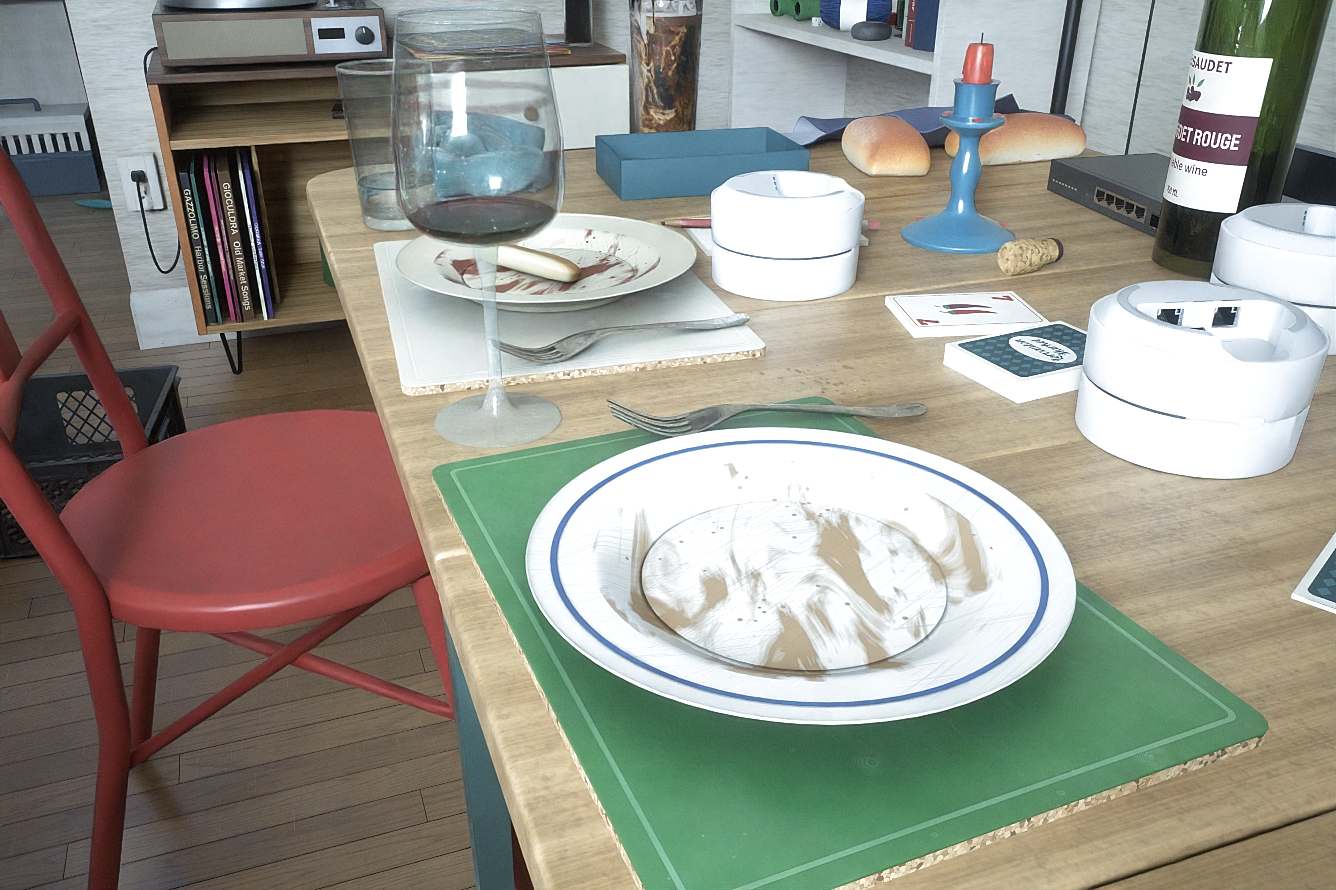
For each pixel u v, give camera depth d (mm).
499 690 390
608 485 471
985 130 837
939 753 353
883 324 717
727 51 2896
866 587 424
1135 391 529
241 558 1023
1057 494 516
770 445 505
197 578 993
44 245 1130
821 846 319
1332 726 375
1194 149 768
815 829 325
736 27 2365
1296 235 656
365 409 2393
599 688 381
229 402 2425
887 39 1963
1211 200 769
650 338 678
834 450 500
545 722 375
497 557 456
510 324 699
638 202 995
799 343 687
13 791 1387
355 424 1276
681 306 729
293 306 2450
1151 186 925
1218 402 511
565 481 514
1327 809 346
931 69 1720
